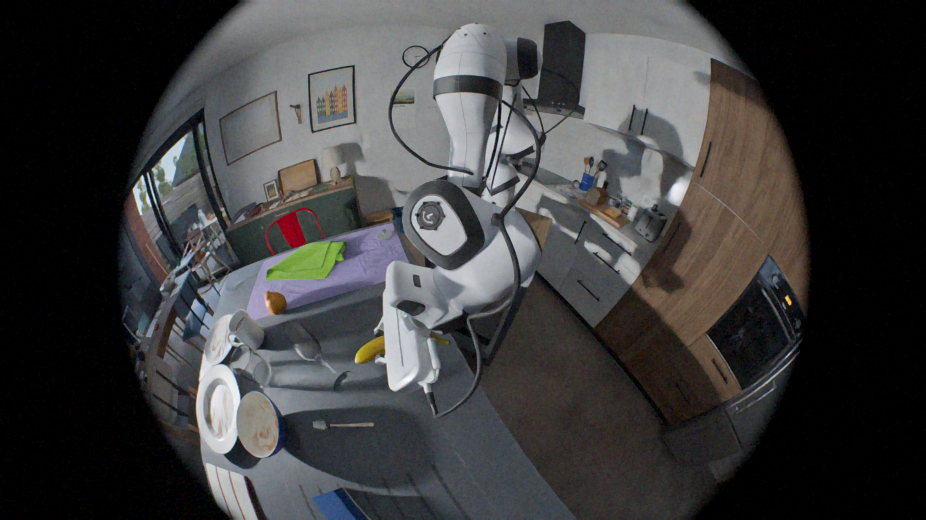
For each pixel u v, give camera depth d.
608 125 0.904
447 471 0.212
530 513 0.131
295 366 0.313
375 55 1.086
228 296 0.393
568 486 0.523
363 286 0.528
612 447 0.662
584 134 1.359
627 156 1.089
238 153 0.902
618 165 1.198
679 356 0.624
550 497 0.154
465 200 0.209
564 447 0.750
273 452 0.114
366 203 2.197
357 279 0.546
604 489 0.421
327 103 1.217
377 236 0.709
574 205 1.195
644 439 0.615
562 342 1.362
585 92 1.123
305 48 0.635
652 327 0.831
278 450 0.128
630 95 0.638
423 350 0.243
